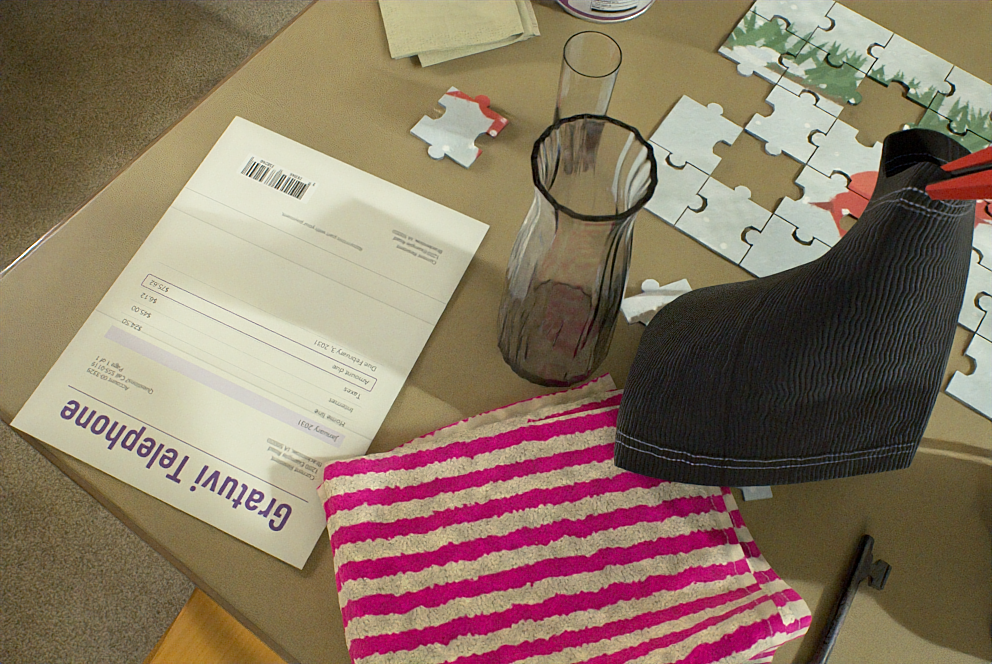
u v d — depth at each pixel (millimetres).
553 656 563
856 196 759
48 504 1329
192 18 1704
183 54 1670
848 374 532
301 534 621
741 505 650
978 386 695
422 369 677
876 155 777
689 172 758
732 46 816
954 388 693
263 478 636
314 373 670
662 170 758
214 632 843
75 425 642
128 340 671
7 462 1351
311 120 760
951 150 505
